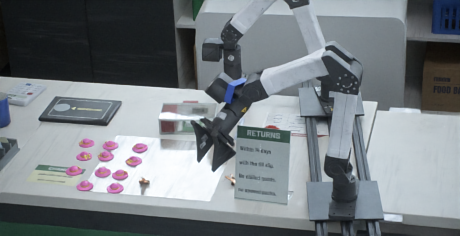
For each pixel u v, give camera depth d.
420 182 3.321
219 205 3.248
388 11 4.547
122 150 3.544
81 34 5.581
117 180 3.387
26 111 3.801
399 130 3.599
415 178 3.342
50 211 3.387
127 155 3.516
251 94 3.049
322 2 4.654
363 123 3.647
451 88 5.378
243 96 3.050
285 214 3.195
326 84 3.644
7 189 3.367
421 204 3.218
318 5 4.628
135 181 3.378
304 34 3.597
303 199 3.261
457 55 5.455
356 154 3.414
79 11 5.525
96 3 5.485
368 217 3.101
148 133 3.638
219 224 3.280
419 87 5.670
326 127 3.630
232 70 3.698
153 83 5.621
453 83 5.365
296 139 3.570
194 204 3.257
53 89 3.939
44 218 3.403
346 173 3.155
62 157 3.522
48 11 5.561
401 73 4.600
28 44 5.670
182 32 5.608
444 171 3.371
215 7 4.648
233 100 3.091
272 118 3.696
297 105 3.772
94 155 3.526
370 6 4.598
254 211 3.214
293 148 3.521
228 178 3.348
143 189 3.337
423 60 5.730
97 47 5.595
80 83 3.973
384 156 3.459
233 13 4.592
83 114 3.738
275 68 3.047
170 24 5.452
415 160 3.432
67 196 3.320
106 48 5.587
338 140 3.075
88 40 5.588
